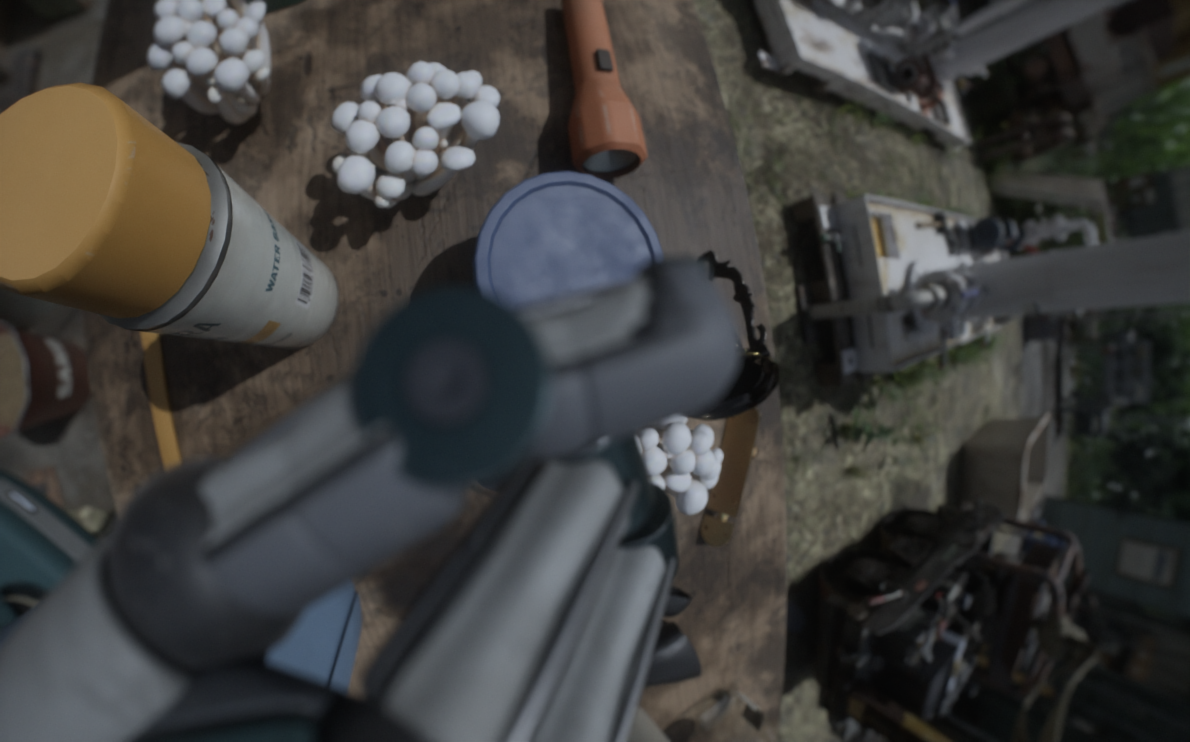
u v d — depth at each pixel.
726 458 0.353
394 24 0.251
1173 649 1.851
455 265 0.278
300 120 0.231
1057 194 2.171
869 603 1.205
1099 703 1.519
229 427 0.219
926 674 0.970
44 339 0.531
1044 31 1.206
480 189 0.283
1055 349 3.836
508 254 0.212
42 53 0.519
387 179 0.203
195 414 0.209
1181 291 0.556
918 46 1.657
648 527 0.062
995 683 1.092
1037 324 2.878
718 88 0.365
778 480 0.391
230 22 0.150
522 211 0.214
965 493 2.255
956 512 1.606
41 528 0.198
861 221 1.351
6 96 0.472
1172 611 1.928
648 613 0.055
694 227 0.350
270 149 0.224
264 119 0.220
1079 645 0.778
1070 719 2.730
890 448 1.846
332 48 0.234
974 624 1.072
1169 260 0.567
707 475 0.264
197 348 0.210
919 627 1.058
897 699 1.056
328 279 0.223
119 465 0.183
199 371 0.211
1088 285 0.809
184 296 0.091
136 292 0.072
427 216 0.269
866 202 1.308
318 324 0.220
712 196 0.358
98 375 0.177
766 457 0.383
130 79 0.171
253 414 0.226
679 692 0.354
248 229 0.112
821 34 1.432
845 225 1.425
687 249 0.347
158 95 0.183
